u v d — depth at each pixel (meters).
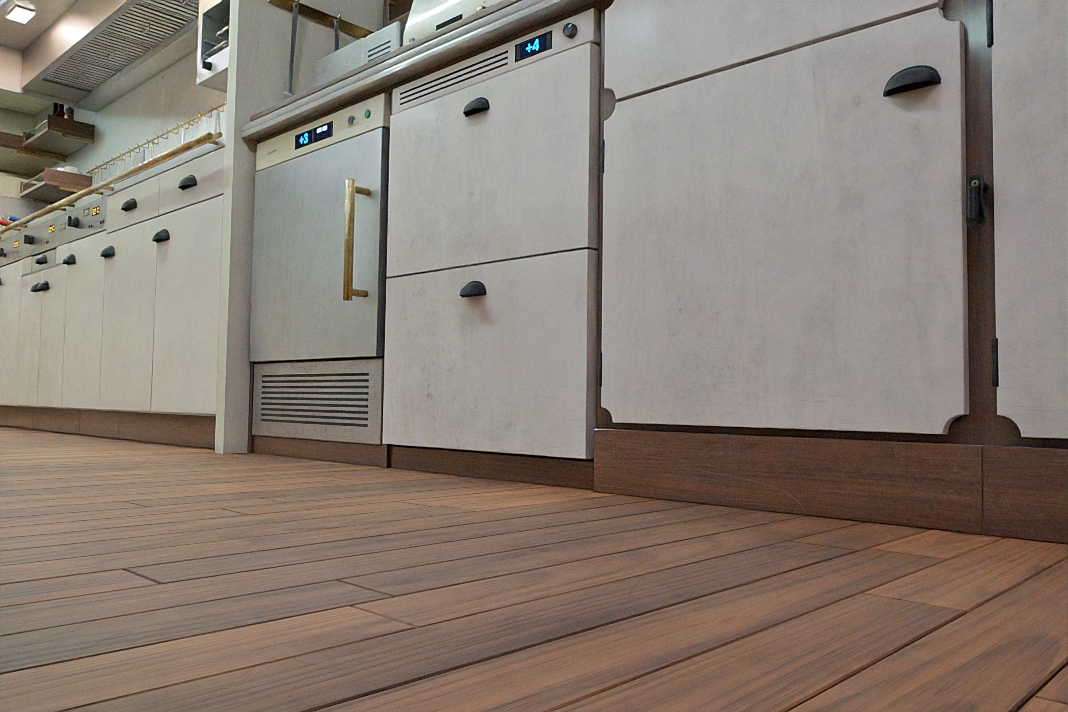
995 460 1.020
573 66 1.531
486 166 1.682
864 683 0.472
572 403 1.493
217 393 2.333
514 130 1.631
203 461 2.014
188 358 2.472
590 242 1.493
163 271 2.626
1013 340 1.010
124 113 4.813
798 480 1.194
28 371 3.534
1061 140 0.985
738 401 1.262
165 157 2.531
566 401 1.503
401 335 1.848
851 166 1.159
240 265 2.344
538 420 1.549
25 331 3.591
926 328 1.080
